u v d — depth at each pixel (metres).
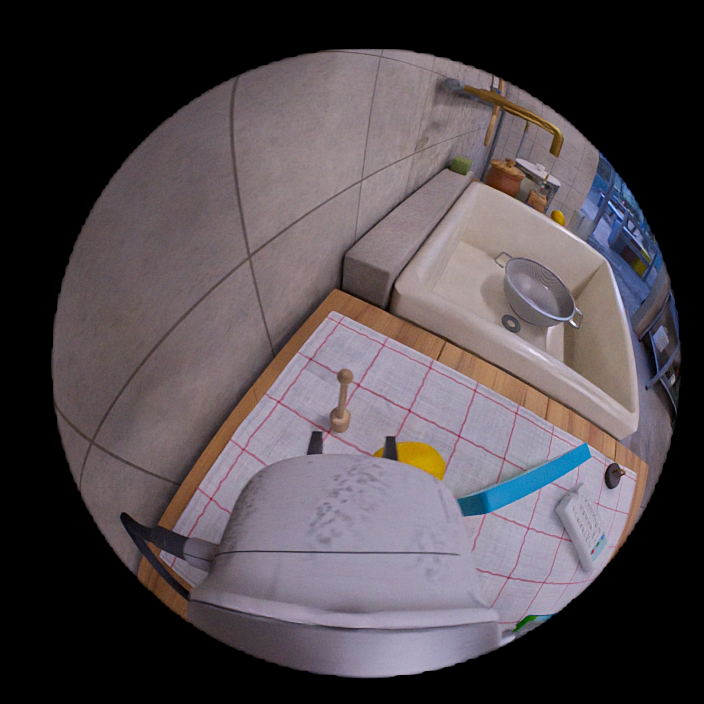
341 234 0.357
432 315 0.395
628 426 0.322
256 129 0.139
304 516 0.059
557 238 0.668
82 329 0.095
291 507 0.061
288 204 0.228
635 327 1.850
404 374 0.340
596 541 0.210
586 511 0.236
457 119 0.524
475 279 0.765
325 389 0.318
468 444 0.301
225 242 0.186
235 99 0.100
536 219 0.666
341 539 0.053
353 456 0.080
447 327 0.397
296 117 0.161
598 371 0.512
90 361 0.109
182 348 0.195
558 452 0.304
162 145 0.083
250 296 0.251
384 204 0.435
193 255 0.163
